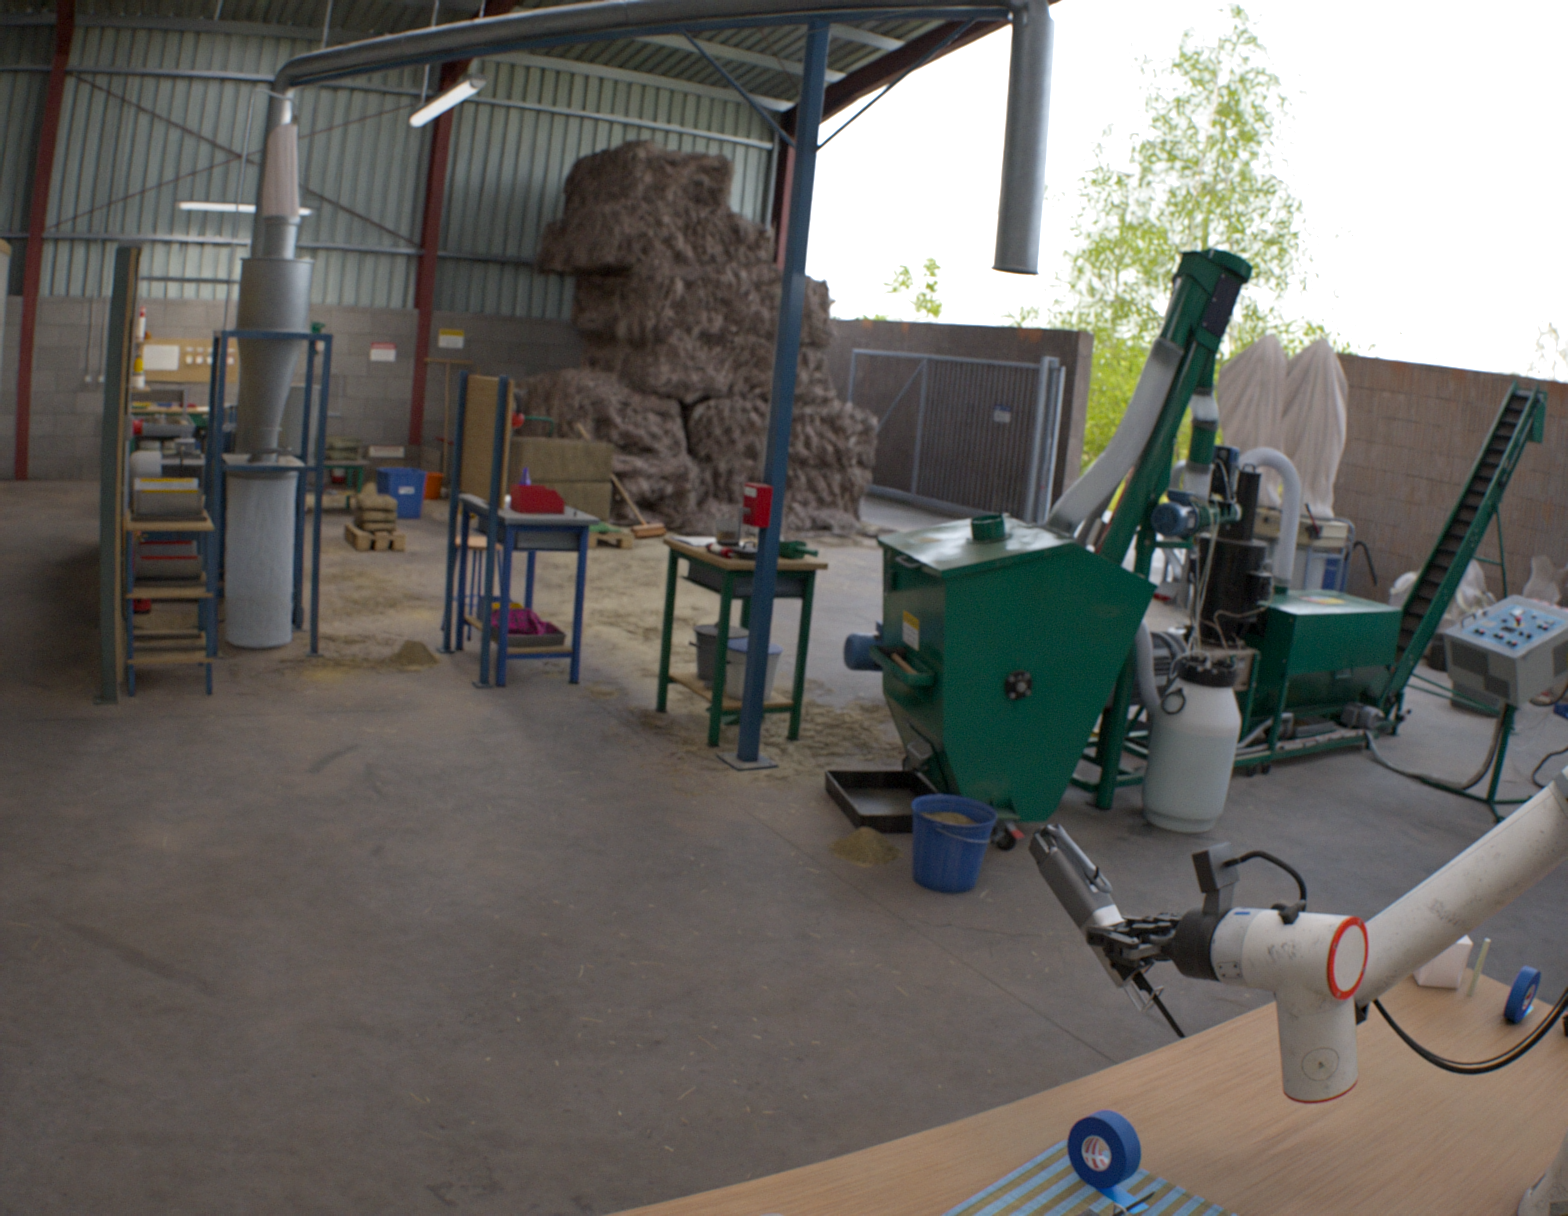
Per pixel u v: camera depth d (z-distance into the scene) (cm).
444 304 1422.5
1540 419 713.4
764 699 560.2
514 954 335.3
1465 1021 156.5
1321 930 100.1
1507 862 101.4
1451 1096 135.6
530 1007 307.0
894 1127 267.5
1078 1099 138.9
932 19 450.4
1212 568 557.5
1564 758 638.0
